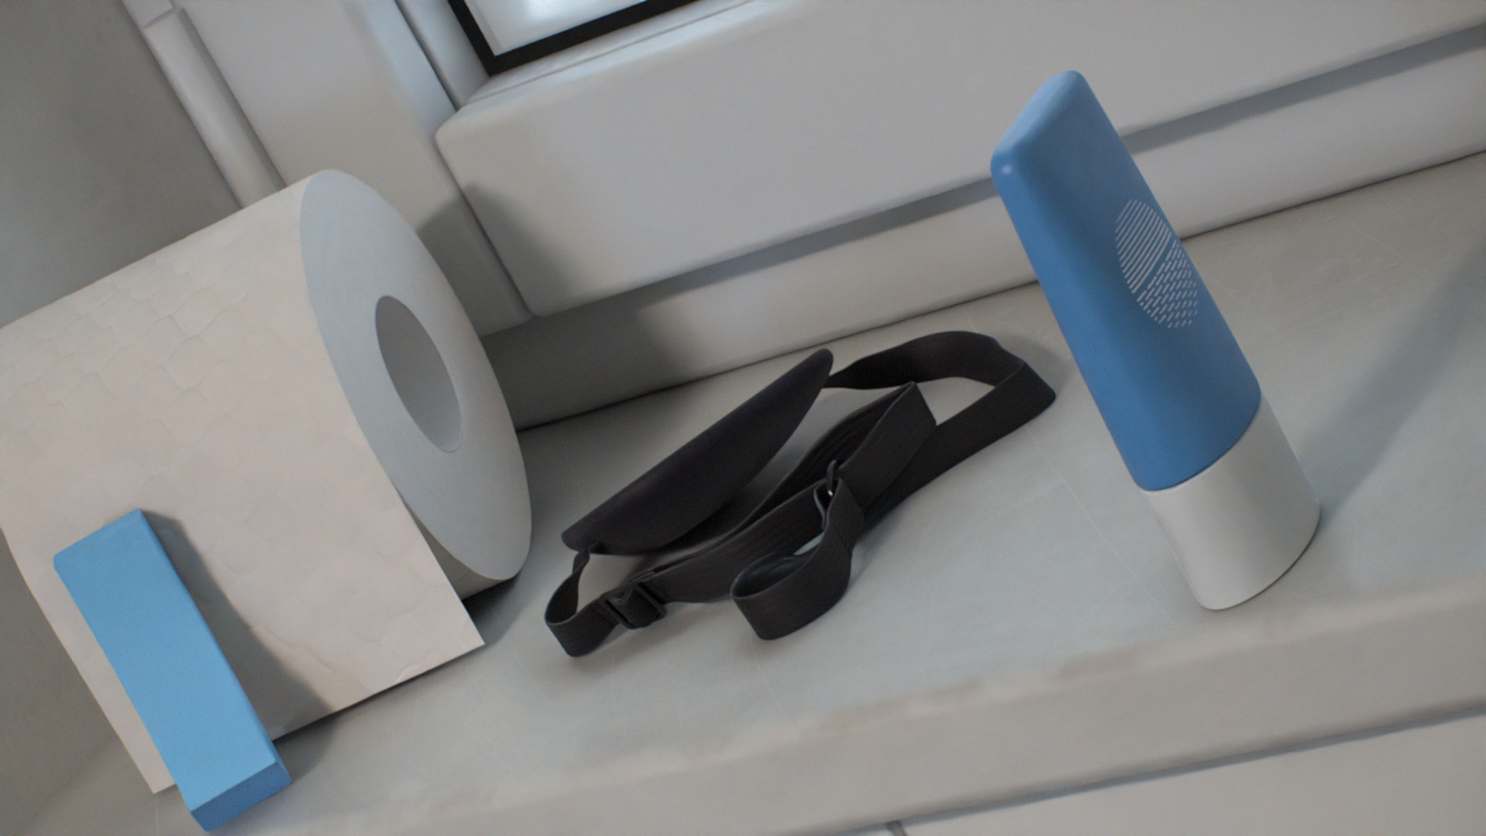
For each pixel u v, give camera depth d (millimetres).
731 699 967
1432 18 1003
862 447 1015
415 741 1051
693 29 1124
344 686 1093
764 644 988
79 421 1090
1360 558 859
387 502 1073
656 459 1161
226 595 1088
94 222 1218
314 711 1097
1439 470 879
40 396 1099
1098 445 995
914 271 1147
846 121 1103
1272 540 870
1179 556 871
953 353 1092
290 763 1085
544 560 1130
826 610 986
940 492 1021
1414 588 835
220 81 1202
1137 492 955
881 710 920
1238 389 872
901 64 1085
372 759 1055
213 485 1078
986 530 982
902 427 1019
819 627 980
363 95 1181
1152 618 885
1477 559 830
